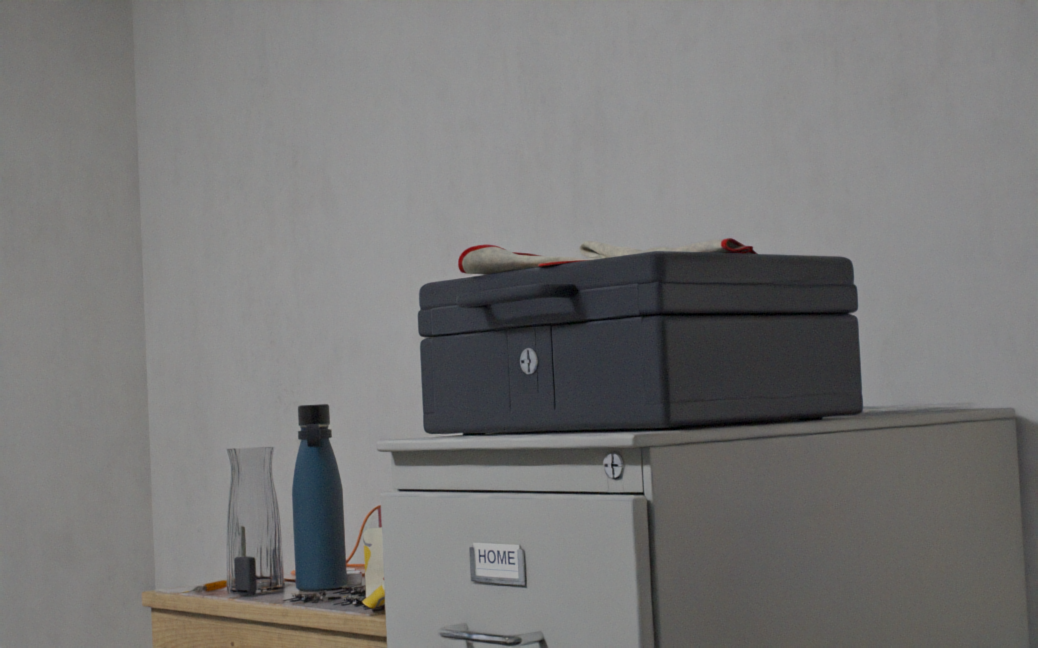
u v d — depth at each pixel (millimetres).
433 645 1661
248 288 3058
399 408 2713
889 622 1662
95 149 3309
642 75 2285
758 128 2129
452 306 1718
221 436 3136
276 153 2982
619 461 1483
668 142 2249
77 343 3257
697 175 2210
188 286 3223
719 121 2179
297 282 2935
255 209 3037
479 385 1685
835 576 1612
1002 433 1813
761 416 1573
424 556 1671
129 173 3354
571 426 1584
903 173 1961
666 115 2252
